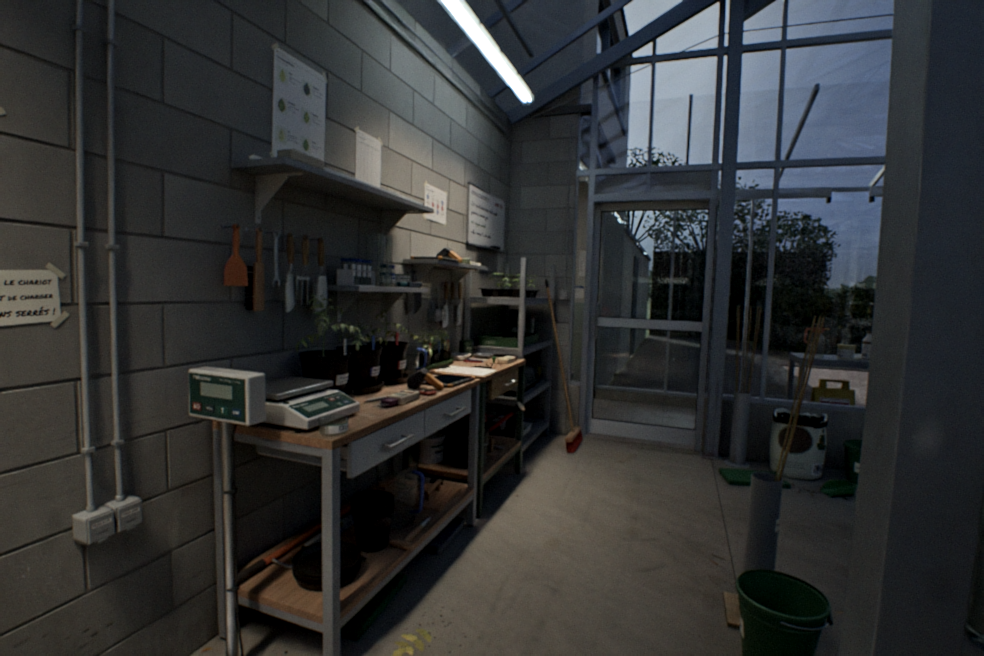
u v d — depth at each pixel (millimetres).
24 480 1187
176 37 1489
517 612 1948
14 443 1165
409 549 1970
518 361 3315
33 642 1213
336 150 2227
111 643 1399
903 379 612
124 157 1372
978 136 569
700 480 3414
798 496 3167
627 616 1939
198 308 1622
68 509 1283
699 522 2773
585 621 1904
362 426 1663
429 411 2102
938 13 575
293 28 1936
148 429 1482
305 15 1992
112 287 1341
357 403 1799
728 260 3771
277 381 1797
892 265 658
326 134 2158
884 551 630
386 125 2587
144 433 1471
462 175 3510
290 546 1929
